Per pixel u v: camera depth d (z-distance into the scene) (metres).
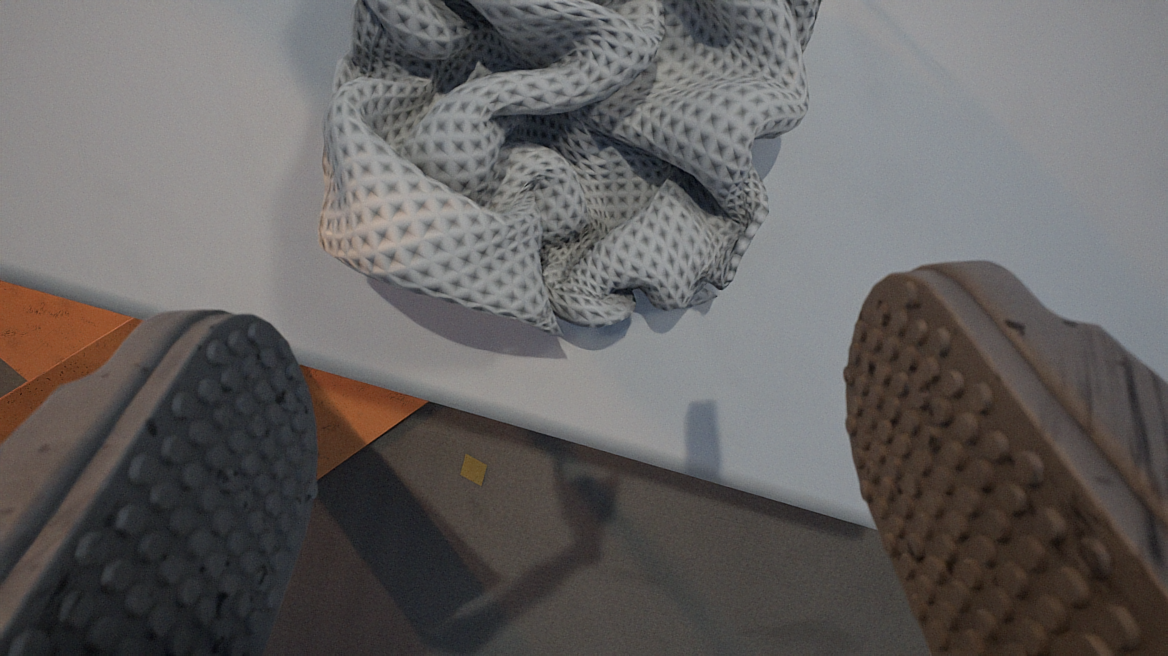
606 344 0.237
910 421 0.078
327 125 0.165
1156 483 0.050
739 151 0.175
